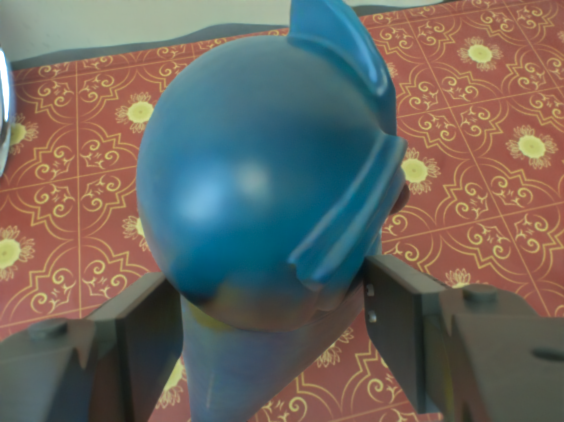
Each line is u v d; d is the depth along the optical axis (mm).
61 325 55
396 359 79
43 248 208
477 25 280
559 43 275
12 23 238
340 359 189
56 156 231
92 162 230
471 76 261
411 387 71
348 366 188
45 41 255
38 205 218
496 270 208
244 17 272
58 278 202
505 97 255
